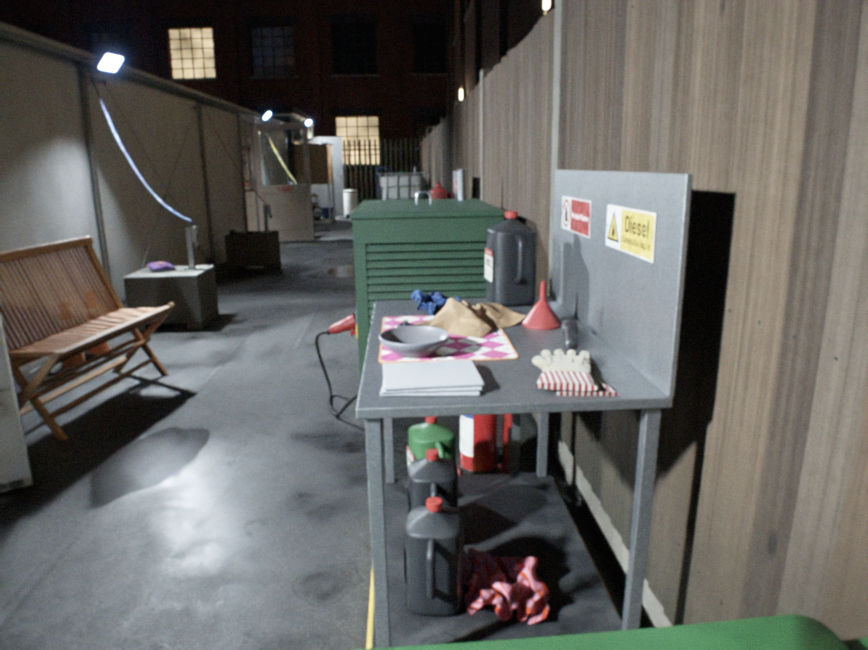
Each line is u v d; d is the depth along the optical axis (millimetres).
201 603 1837
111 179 5250
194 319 4995
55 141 4360
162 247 6393
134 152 5724
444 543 1503
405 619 1560
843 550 877
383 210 3137
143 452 2842
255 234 7828
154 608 1812
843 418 883
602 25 1893
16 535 2175
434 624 1541
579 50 2137
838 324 886
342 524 2257
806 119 937
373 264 3059
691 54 1322
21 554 2064
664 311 1214
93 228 4922
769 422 1066
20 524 2246
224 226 8696
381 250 3038
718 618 1257
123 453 2832
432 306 1904
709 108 1255
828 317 905
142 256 5884
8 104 3800
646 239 1286
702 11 1253
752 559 1125
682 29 1350
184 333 4929
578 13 2123
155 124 6243
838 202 884
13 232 3859
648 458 1253
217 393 3596
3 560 2028
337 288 6660
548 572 1735
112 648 1650
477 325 1677
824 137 902
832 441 906
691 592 1380
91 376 3594
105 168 5140
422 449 2034
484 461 2428
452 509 1603
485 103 4486
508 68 3523
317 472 2649
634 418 1723
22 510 2342
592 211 1657
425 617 1566
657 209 1231
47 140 4251
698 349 1334
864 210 826
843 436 884
